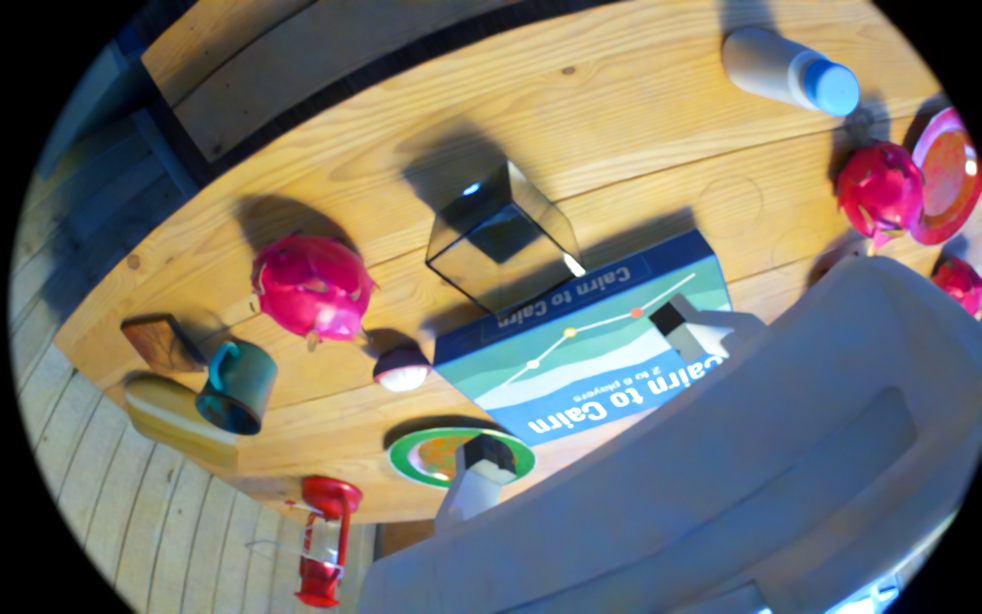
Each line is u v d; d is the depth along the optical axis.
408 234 0.367
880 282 0.076
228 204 0.331
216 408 0.435
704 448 0.088
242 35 0.435
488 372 0.419
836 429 0.067
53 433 0.441
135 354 0.467
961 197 0.307
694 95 0.282
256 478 0.723
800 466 0.070
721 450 0.084
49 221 0.517
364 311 0.352
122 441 0.608
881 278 0.076
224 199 0.327
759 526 0.067
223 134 0.546
